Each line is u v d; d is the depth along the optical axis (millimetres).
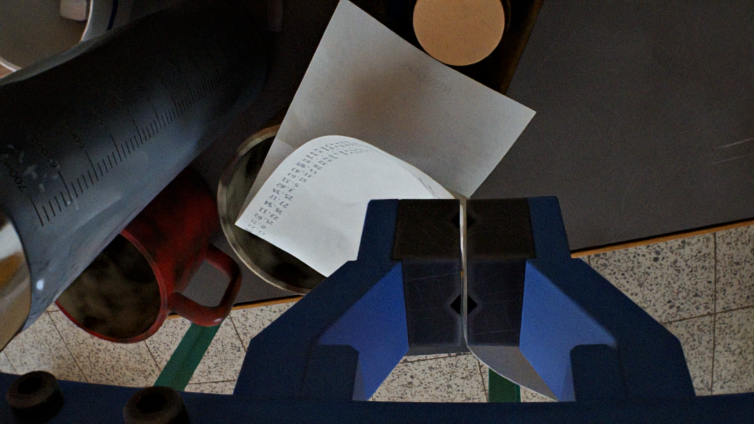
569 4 301
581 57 313
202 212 367
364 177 212
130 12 308
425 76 209
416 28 170
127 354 1761
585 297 77
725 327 1400
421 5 167
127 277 385
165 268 317
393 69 212
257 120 360
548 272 82
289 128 246
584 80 318
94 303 356
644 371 65
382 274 85
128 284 381
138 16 341
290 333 77
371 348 88
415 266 88
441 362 1579
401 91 216
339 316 79
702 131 318
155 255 312
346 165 206
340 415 57
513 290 89
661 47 302
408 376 1618
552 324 83
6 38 311
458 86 209
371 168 201
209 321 336
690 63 303
